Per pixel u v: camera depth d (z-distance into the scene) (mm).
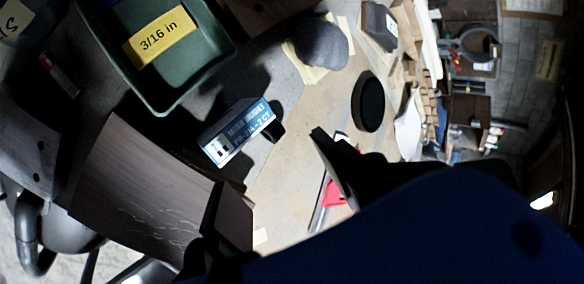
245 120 134
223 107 165
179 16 112
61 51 56
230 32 152
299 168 238
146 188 101
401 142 442
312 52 169
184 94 117
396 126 395
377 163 56
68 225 201
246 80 173
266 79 187
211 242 68
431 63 565
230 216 83
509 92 1208
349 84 273
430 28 465
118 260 676
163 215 110
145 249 101
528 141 1374
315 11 208
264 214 216
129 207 93
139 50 100
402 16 328
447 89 1683
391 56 359
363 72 293
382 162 57
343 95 268
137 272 225
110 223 83
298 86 214
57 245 169
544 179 973
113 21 81
